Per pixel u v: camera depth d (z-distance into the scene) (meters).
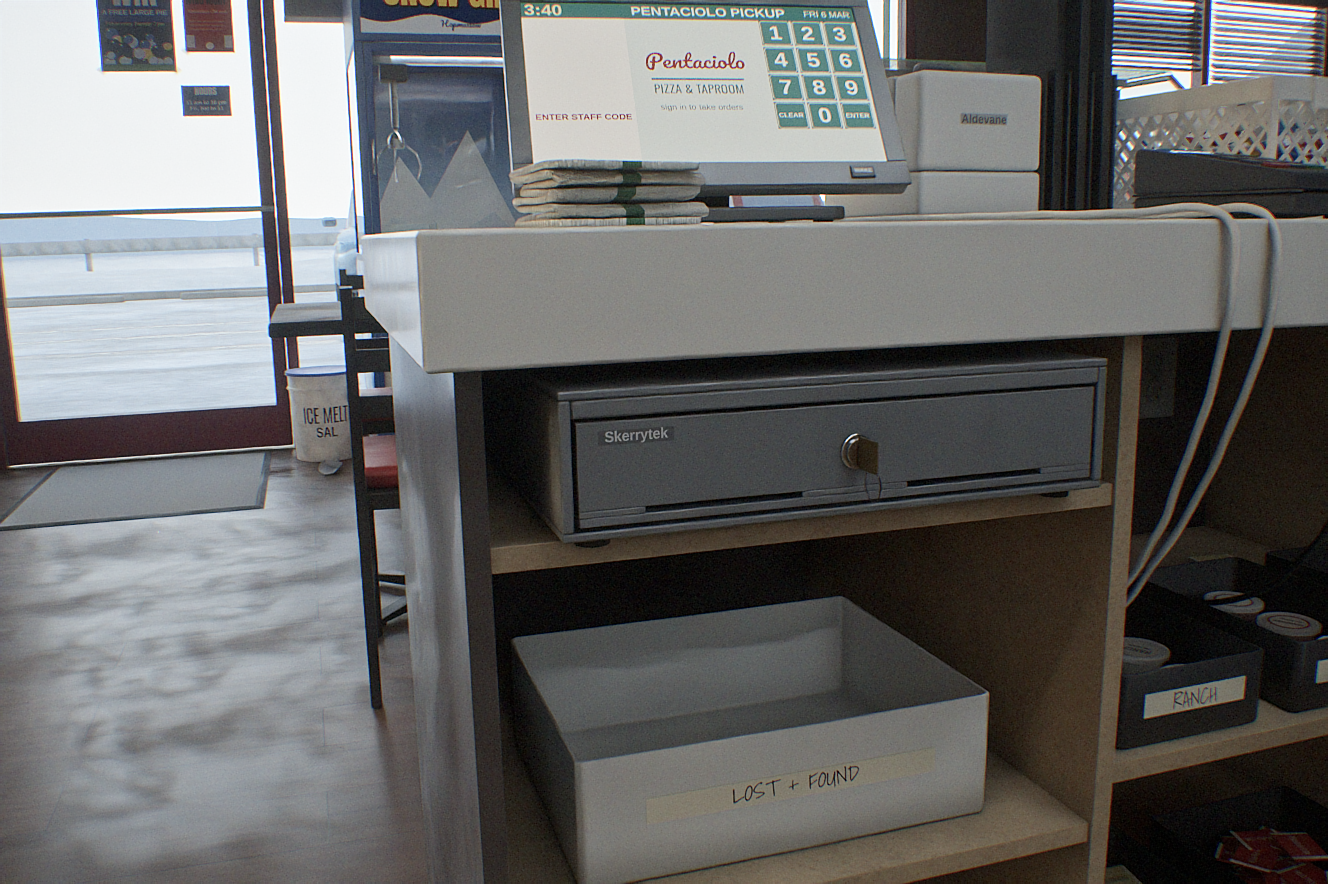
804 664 1.189
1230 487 1.594
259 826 1.754
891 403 0.757
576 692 1.115
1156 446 1.598
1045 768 0.983
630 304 0.692
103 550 3.370
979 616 1.069
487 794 0.753
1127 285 0.803
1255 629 1.040
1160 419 1.591
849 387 0.745
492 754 0.749
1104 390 0.809
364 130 3.995
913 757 0.915
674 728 1.121
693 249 0.698
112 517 3.747
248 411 4.916
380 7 3.936
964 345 0.909
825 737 0.886
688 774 0.854
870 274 0.738
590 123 0.951
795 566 1.451
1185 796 1.551
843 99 0.998
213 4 4.597
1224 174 0.946
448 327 0.661
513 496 0.871
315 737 2.073
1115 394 0.860
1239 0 6.088
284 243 4.810
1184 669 0.951
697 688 1.155
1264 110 1.069
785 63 1.004
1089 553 0.905
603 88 0.966
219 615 2.763
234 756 1.998
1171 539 0.961
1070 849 0.955
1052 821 0.931
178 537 3.507
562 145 0.938
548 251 0.671
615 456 0.704
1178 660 1.084
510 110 0.941
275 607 2.819
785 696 1.188
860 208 1.174
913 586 1.187
